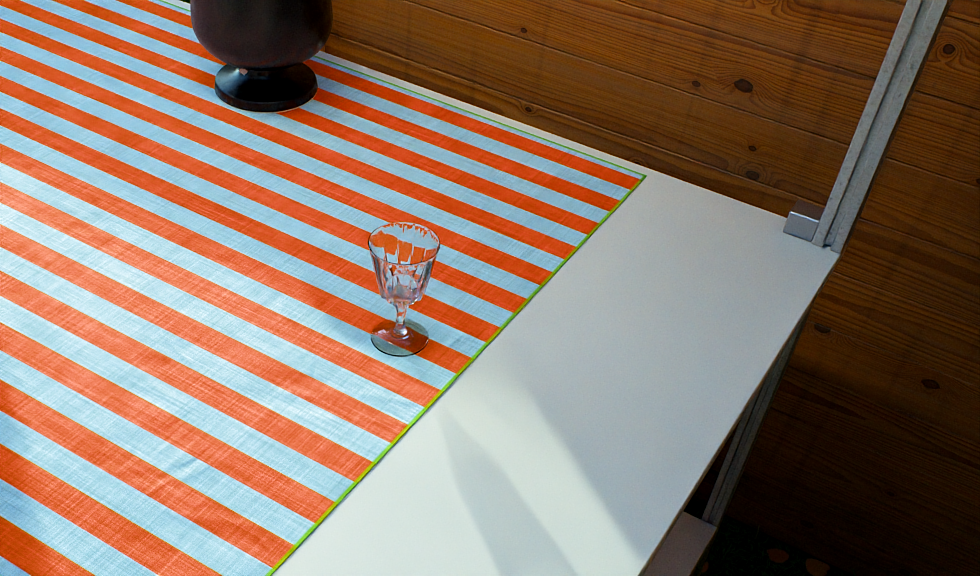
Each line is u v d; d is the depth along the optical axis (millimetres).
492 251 1369
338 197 1438
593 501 1082
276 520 1043
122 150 1494
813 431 1896
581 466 1115
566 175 1503
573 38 1681
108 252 1330
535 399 1183
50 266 1305
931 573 1947
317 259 1340
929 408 1738
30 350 1197
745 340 1271
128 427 1121
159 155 1490
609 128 1745
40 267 1302
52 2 1805
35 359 1187
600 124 1750
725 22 1533
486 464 1111
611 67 1678
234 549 1016
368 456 1109
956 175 1486
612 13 1619
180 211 1398
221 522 1038
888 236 1595
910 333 1674
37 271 1297
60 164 1462
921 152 1493
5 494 1050
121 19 1773
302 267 1327
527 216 1428
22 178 1434
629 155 1756
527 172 1504
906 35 1194
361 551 1024
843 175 1335
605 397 1190
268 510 1052
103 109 1569
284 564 1008
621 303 1309
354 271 1326
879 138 1282
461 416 1158
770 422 1937
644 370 1225
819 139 1562
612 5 1611
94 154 1483
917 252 1586
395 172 1488
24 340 1208
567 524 1059
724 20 1532
